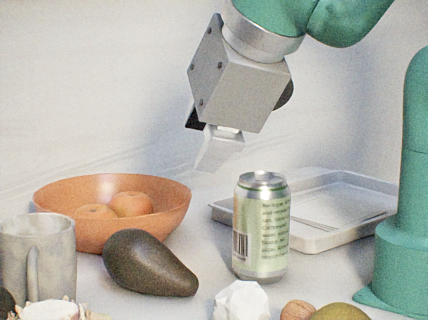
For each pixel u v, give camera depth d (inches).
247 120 29.91
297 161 59.20
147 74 49.87
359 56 60.89
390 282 34.91
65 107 46.94
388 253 34.79
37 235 35.60
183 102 51.95
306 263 40.37
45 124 46.39
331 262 40.54
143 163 51.05
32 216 35.33
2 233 32.98
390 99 64.02
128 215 43.46
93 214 41.28
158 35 49.77
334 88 59.97
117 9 47.67
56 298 33.54
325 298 36.32
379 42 61.91
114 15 47.64
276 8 26.89
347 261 40.70
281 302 35.85
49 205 44.27
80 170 48.40
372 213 47.13
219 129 30.02
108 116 48.81
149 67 49.85
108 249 36.02
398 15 62.59
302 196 50.97
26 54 44.80
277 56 28.71
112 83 48.50
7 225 34.53
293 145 58.63
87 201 46.25
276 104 30.64
